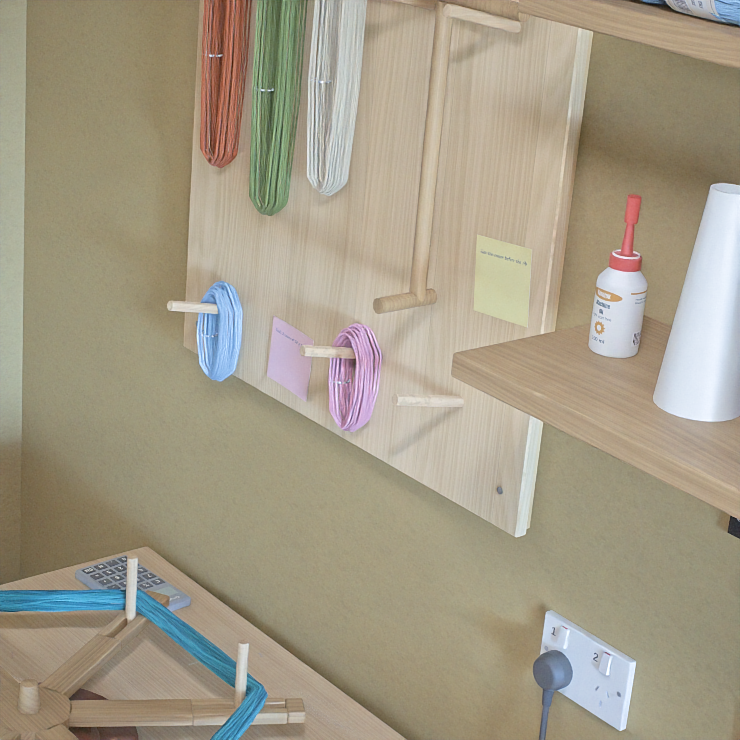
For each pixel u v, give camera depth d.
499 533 1.764
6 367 2.519
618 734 1.676
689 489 1.242
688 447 1.271
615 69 1.538
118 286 2.281
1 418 2.543
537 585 1.732
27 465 2.576
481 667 1.822
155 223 2.183
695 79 1.469
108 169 2.251
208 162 1.967
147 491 2.310
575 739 1.726
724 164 1.460
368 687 1.988
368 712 1.937
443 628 1.862
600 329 1.436
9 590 1.979
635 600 1.628
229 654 2.029
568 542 1.686
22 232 2.462
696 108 1.473
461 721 1.864
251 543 2.131
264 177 1.895
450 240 1.703
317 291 1.888
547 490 1.698
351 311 1.847
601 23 1.274
